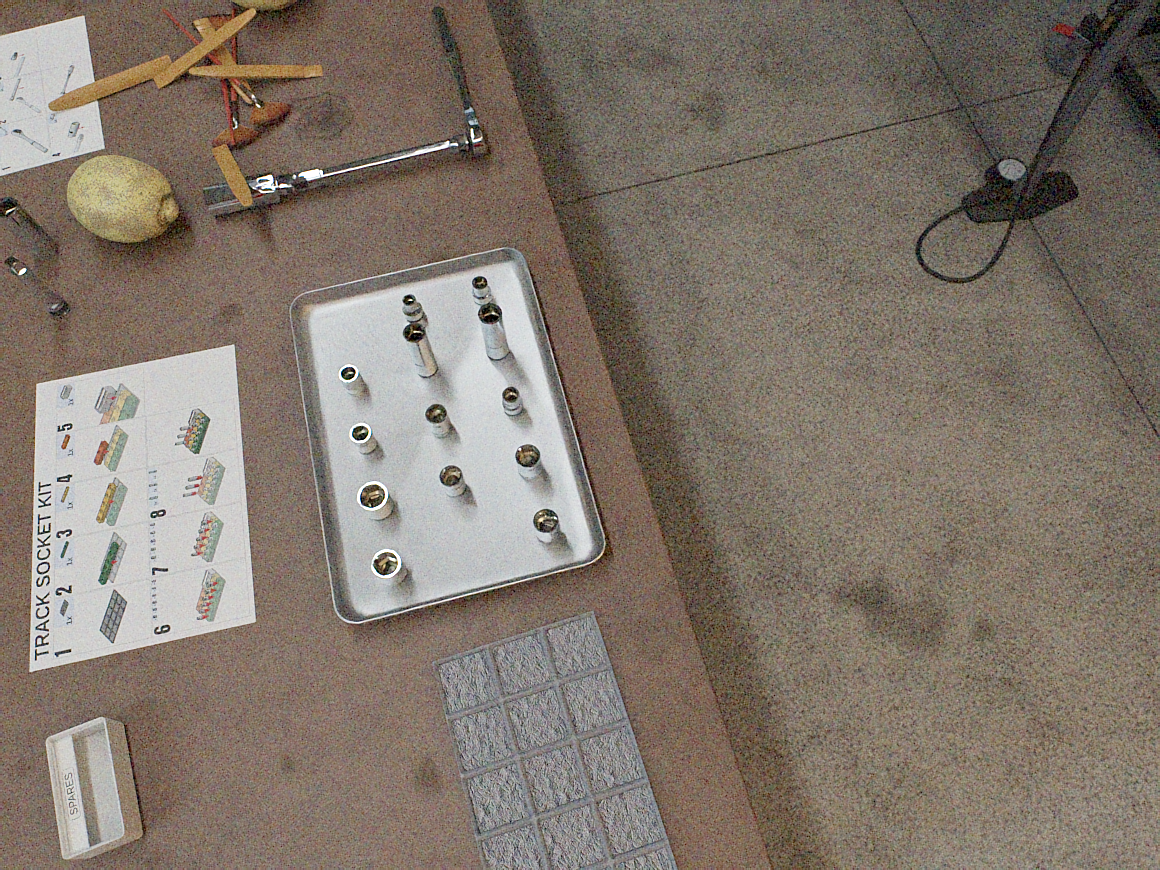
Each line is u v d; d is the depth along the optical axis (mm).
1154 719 1515
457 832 637
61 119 911
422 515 730
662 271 1893
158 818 645
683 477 1706
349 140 893
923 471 1702
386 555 697
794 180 1983
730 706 1536
